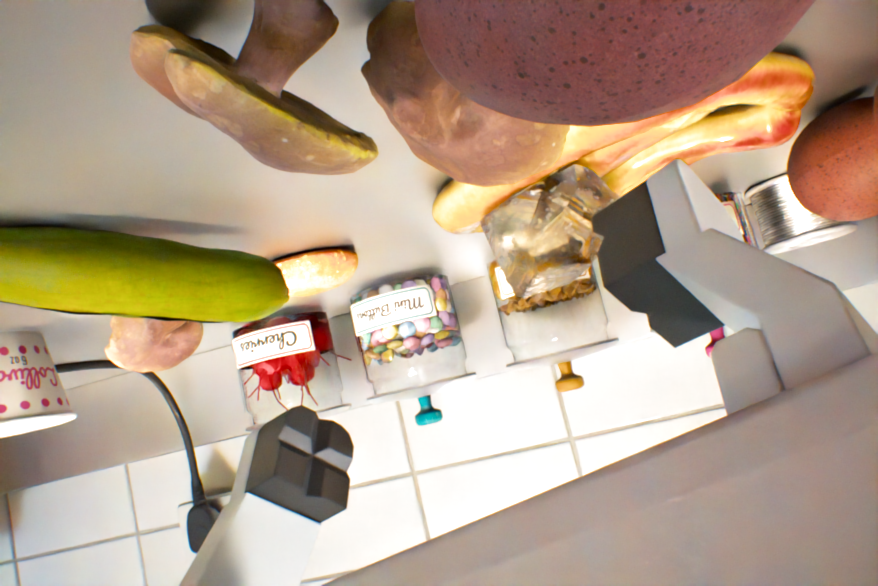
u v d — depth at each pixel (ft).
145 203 0.901
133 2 0.508
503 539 0.238
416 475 2.276
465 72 0.416
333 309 2.122
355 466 2.322
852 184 1.137
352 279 1.728
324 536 2.324
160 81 0.493
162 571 2.445
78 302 0.891
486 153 0.601
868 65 1.042
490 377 2.247
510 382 2.231
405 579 0.262
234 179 0.892
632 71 0.353
